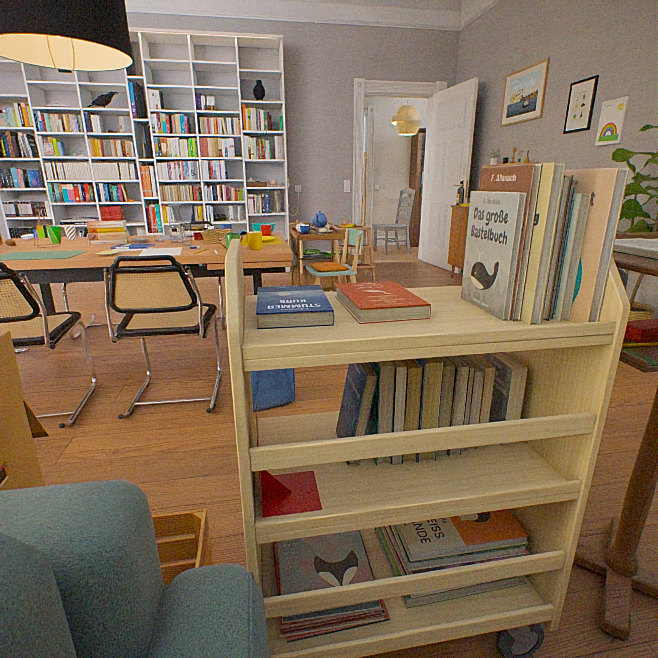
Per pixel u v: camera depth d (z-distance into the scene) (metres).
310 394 2.362
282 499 0.812
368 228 5.042
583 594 1.207
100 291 4.672
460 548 0.957
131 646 0.483
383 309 0.792
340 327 0.770
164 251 2.388
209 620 0.521
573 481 0.826
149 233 5.233
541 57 4.039
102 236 2.665
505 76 4.611
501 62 4.667
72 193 4.961
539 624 1.016
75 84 4.658
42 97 4.895
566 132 3.753
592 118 3.487
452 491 0.833
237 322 0.610
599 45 3.377
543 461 0.921
